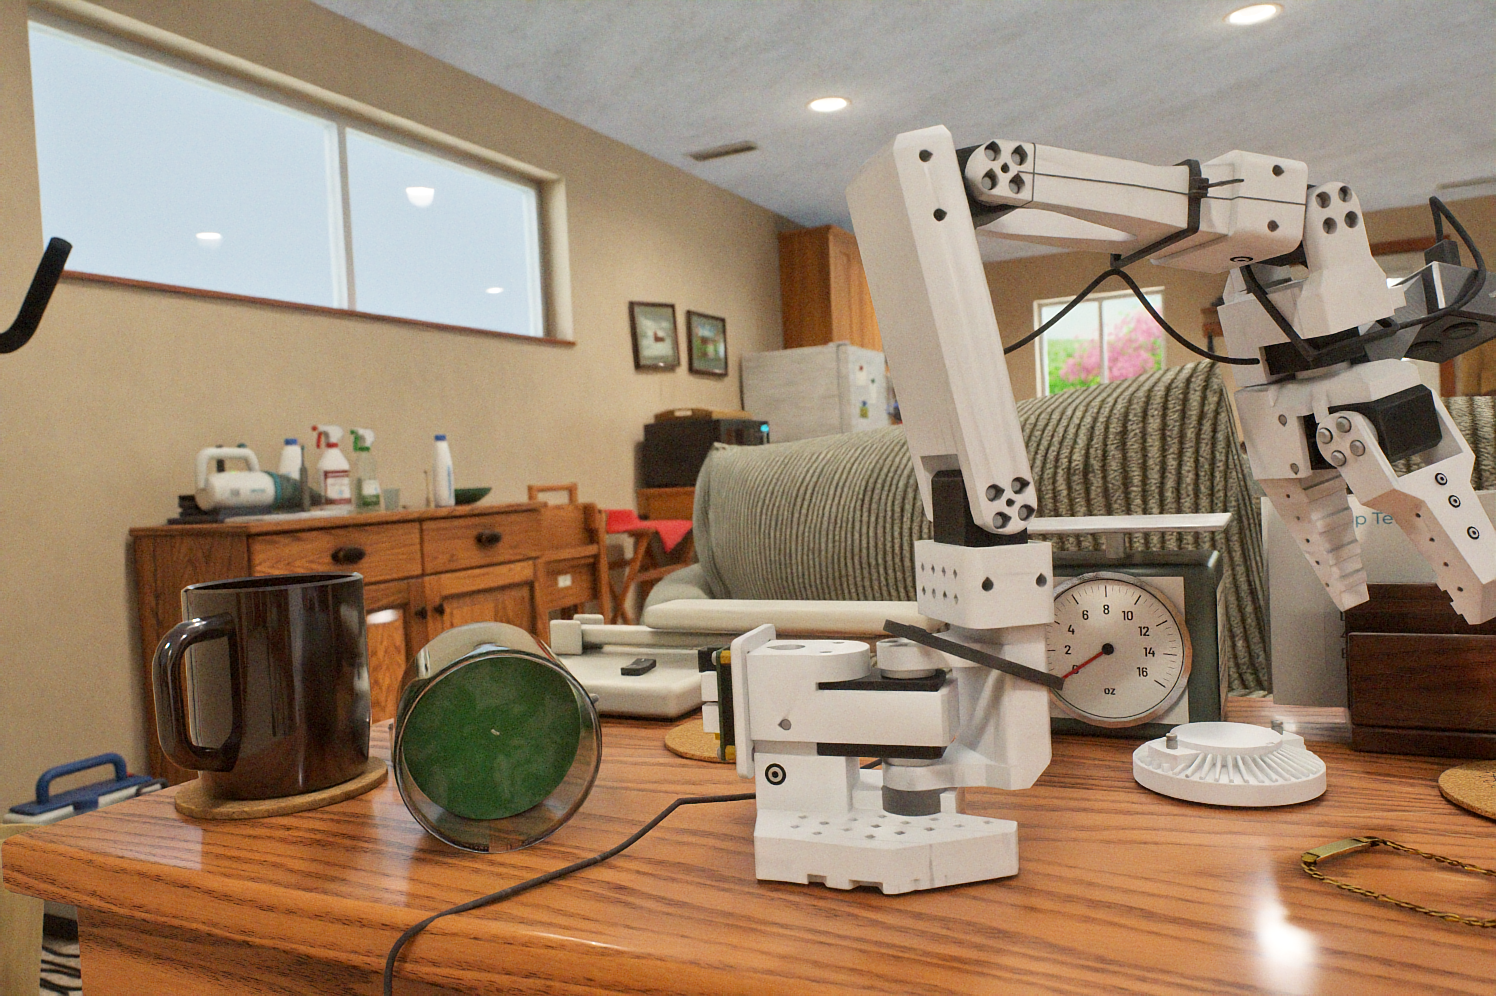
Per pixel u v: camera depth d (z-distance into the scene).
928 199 0.369
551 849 0.422
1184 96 4.535
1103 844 0.397
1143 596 0.530
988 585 0.380
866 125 4.708
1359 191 6.442
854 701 0.388
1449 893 0.340
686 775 0.515
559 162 4.347
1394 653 0.489
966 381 0.373
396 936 0.367
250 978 0.426
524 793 0.458
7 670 2.417
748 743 0.400
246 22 3.036
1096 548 0.841
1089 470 0.840
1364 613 0.518
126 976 0.462
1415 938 0.310
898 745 0.388
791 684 0.395
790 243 6.159
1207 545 0.807
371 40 3.457
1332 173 5.973
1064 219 0.421
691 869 0.393
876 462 1.069
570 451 4.353
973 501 0.380
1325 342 0.420
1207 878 0.361
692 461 4.652
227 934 0.407
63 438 2.544
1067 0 3.515
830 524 1.100
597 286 4.563
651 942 0.333
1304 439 0.433
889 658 0.390
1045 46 3.901
